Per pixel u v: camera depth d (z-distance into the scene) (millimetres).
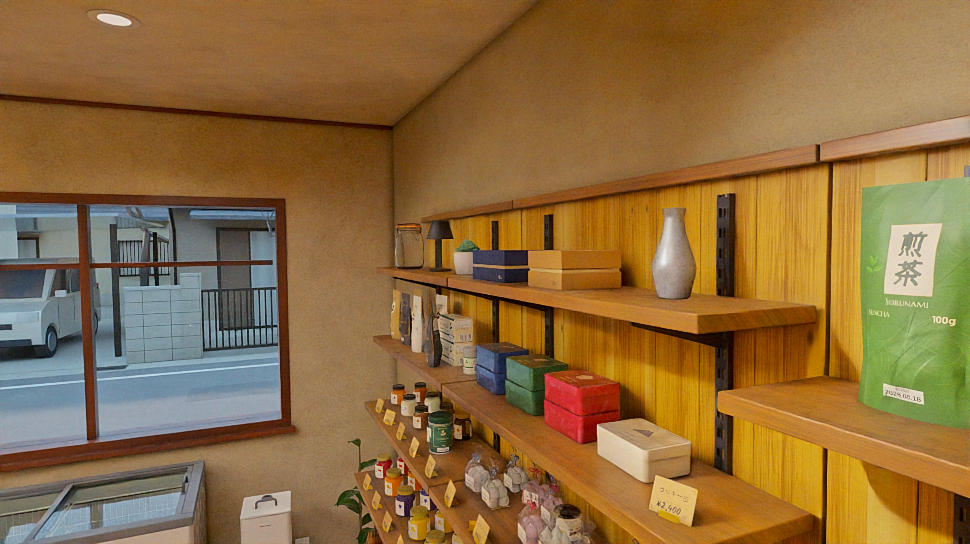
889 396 543
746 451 834
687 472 843
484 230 1740
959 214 495
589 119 1233
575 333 1267
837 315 699
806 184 733
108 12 1467
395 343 2038
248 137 2619
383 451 2944
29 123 2281
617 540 1140
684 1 959
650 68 1043
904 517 633
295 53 1799
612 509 755
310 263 2755
